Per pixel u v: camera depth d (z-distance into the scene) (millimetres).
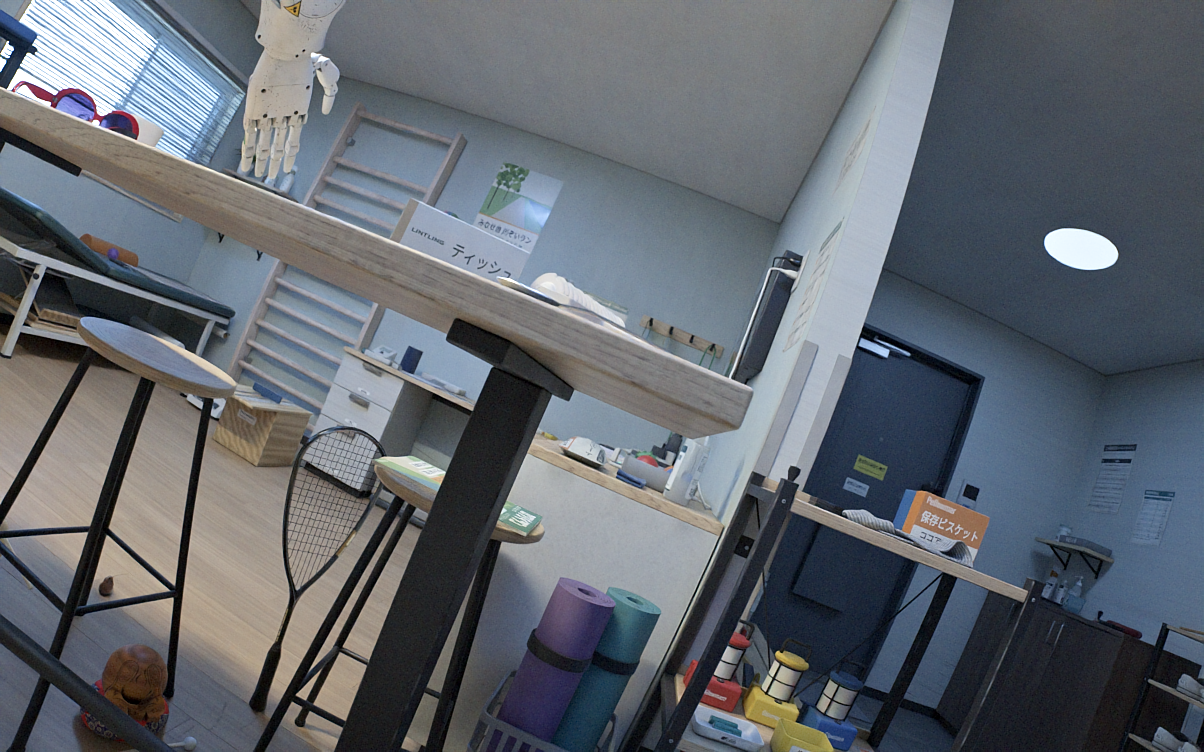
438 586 634
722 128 2983
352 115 4029
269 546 2103
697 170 3568
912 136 1293
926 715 3258
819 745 931
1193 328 2440
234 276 4100
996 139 2058
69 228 2989
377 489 1309
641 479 1412
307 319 3884
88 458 1911
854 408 3698
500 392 657
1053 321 3164
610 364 428
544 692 1007
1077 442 3397
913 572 3401
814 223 1909
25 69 2384
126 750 862
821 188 2088
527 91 3450
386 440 3369
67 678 682
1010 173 2198
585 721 1077
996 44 1635
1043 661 2521
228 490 2420
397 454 3598
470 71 3461
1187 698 1811
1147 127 1590
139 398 898
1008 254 2778
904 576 3471
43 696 782
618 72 2871
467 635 990
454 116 4097
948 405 3638
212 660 1266
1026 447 3434
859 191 1287
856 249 1270
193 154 3680
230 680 1231
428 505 959
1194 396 2612
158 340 1105
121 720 666
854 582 3492
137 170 496
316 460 3304
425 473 1117
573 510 1301
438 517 644
